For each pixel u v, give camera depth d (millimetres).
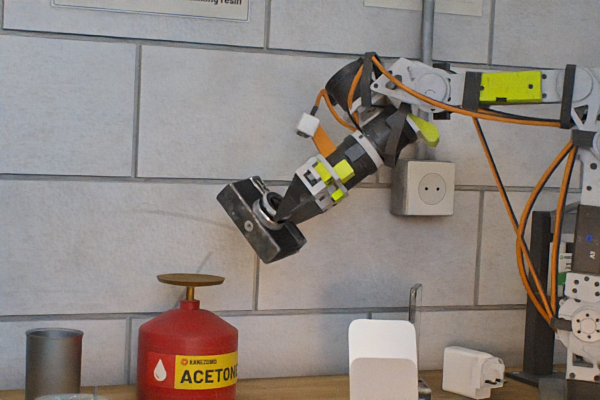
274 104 1856
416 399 1398
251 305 1870
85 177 1754
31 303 1731
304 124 1600
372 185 1945
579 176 2108
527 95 1538
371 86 1614
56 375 1596
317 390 1808
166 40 1780
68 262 1748
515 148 2041
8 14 1683
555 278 1527
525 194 2057
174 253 1812
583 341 1525
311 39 1872
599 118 1510
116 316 1791
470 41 1987
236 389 1790
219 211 1835
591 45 2086
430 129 1623
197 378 1640
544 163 2067
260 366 1885
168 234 1805
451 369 1828
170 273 1734
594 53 2090
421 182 1908
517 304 2075
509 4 2012
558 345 2112
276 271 1882
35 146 1714
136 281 1792
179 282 1653
